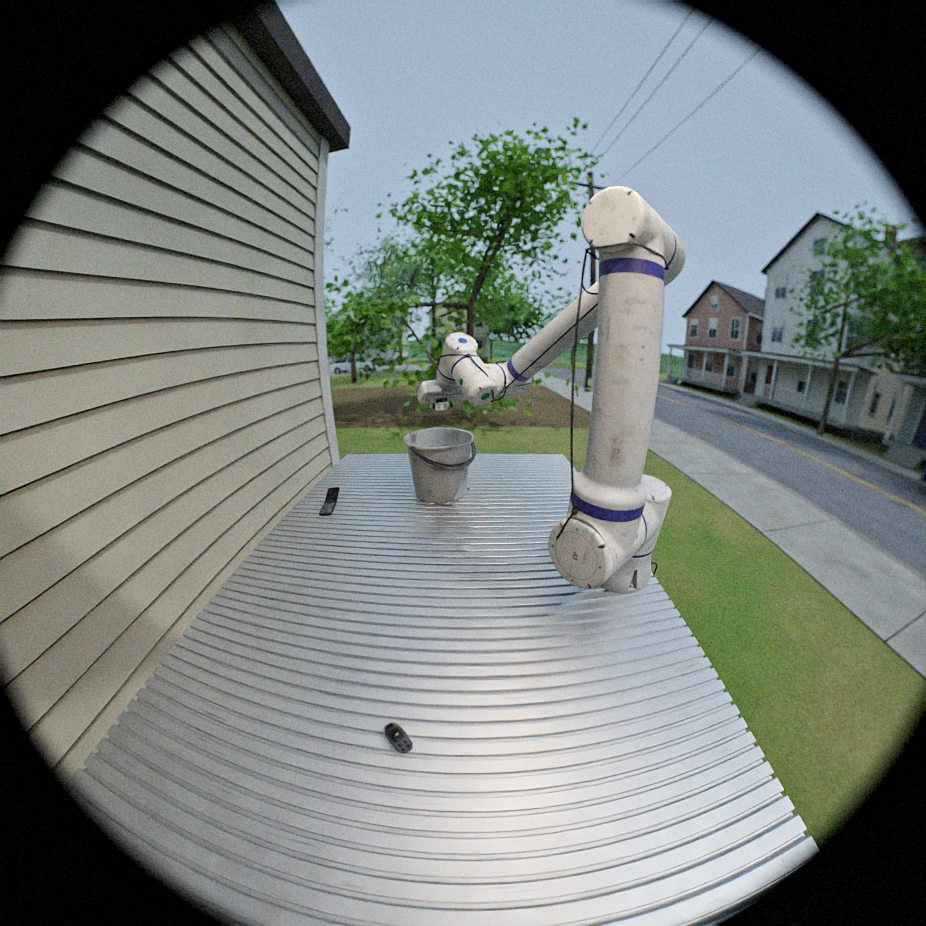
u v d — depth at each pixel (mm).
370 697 452
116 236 303
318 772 300
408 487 1300
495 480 1369
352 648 555
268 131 625
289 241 1050
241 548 950
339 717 403
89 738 219
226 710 362
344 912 124
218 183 537
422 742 378
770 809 164
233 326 837
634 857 179
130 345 435
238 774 256
